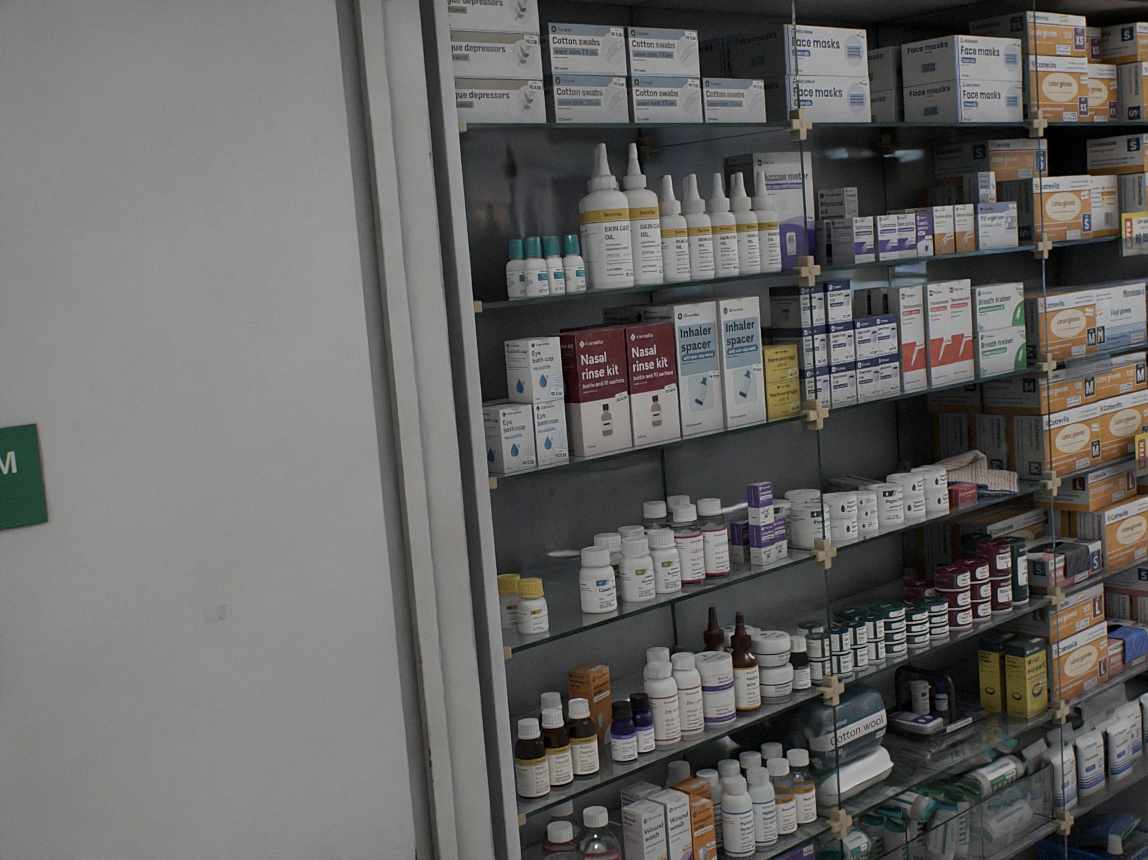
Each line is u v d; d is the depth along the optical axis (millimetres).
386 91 1499
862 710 2222
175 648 1352
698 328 1946
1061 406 2562
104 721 1315
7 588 1256
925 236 2277
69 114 1269
